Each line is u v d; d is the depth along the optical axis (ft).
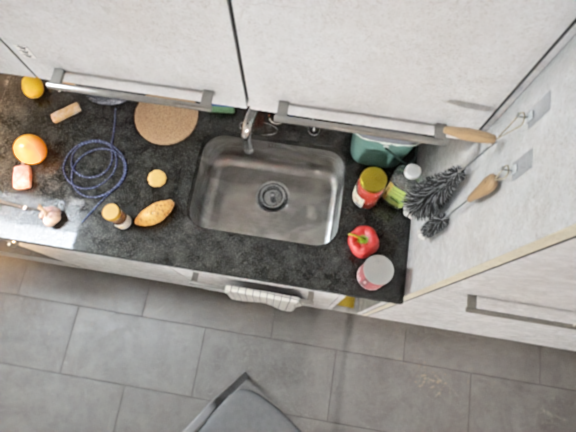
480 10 1.733
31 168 4.309
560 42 1.828
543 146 1.894
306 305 6.409
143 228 4.154
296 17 1.936
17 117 4.477
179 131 4.386
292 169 5.007
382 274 3.670
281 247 4.096
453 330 6.380
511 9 1.703
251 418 5.015
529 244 1.894
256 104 2.713
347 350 6.670
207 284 4.735
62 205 4.221
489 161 2.471
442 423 6.388
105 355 6.673
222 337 6.733
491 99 2.273
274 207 4.863
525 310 3.597
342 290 3.985
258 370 6.601
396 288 3.987
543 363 6.601
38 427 6.409
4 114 4.487
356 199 4.066
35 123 4.458
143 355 6.670
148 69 2.534
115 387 6.550
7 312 6.856
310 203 4.914
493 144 2.326
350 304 6.431
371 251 3.883
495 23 1.783
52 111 4.493
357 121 2.709
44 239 4.132
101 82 2.767
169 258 4.075
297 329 6.758
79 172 4.311
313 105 2.615
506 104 2.299
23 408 6.480
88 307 6.868
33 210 4.209
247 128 3.488
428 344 6.685
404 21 1.854
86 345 6.714
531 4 1.666
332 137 4.394
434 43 1.950
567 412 6.416
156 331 6.763
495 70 2.055
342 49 2.090
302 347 6.686
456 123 2.546
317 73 2.304
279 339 6.719
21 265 7.054
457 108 2.400
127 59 2.471
